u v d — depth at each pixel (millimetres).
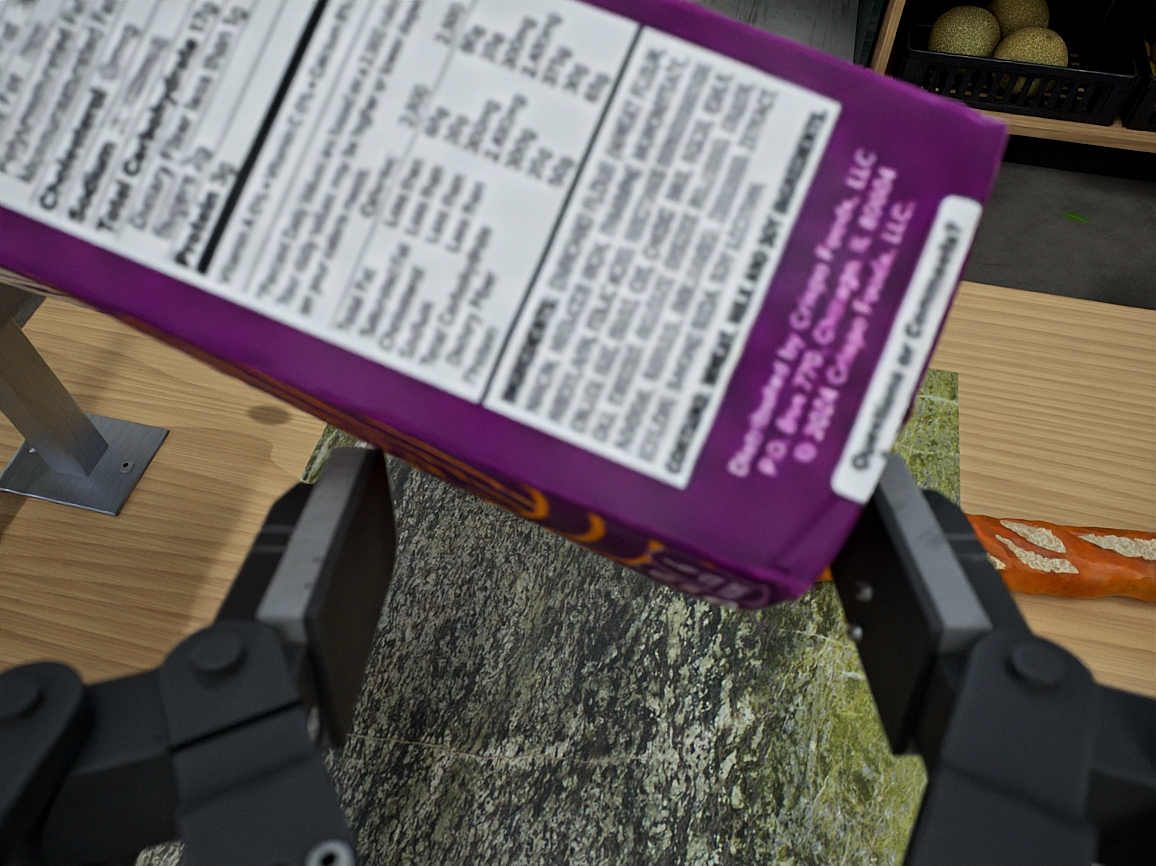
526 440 102
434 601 453
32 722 84
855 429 100
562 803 395
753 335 101
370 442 134
